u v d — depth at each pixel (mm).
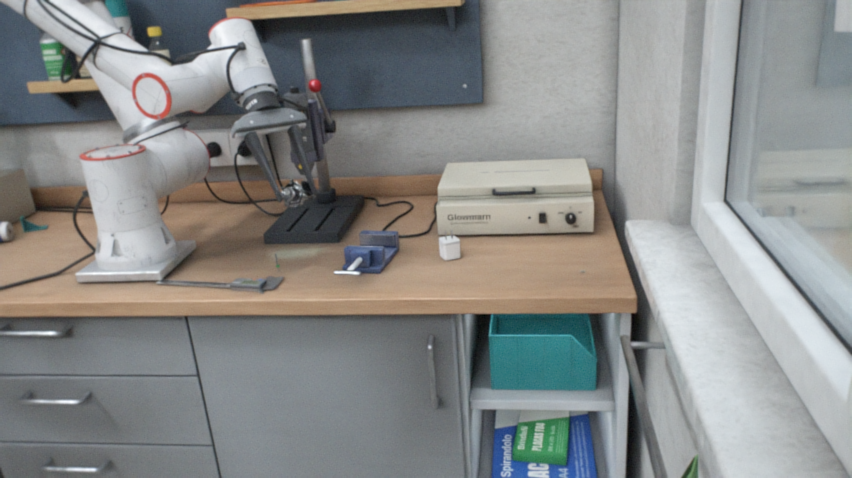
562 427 1625
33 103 1772
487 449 1645
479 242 1427
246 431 1404
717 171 934
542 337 1346
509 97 1652
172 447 1442
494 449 1608
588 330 1488
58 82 1631
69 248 1564
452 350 1279
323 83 1663
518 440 1592
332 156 1758
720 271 863
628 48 1423
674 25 976
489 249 1388
